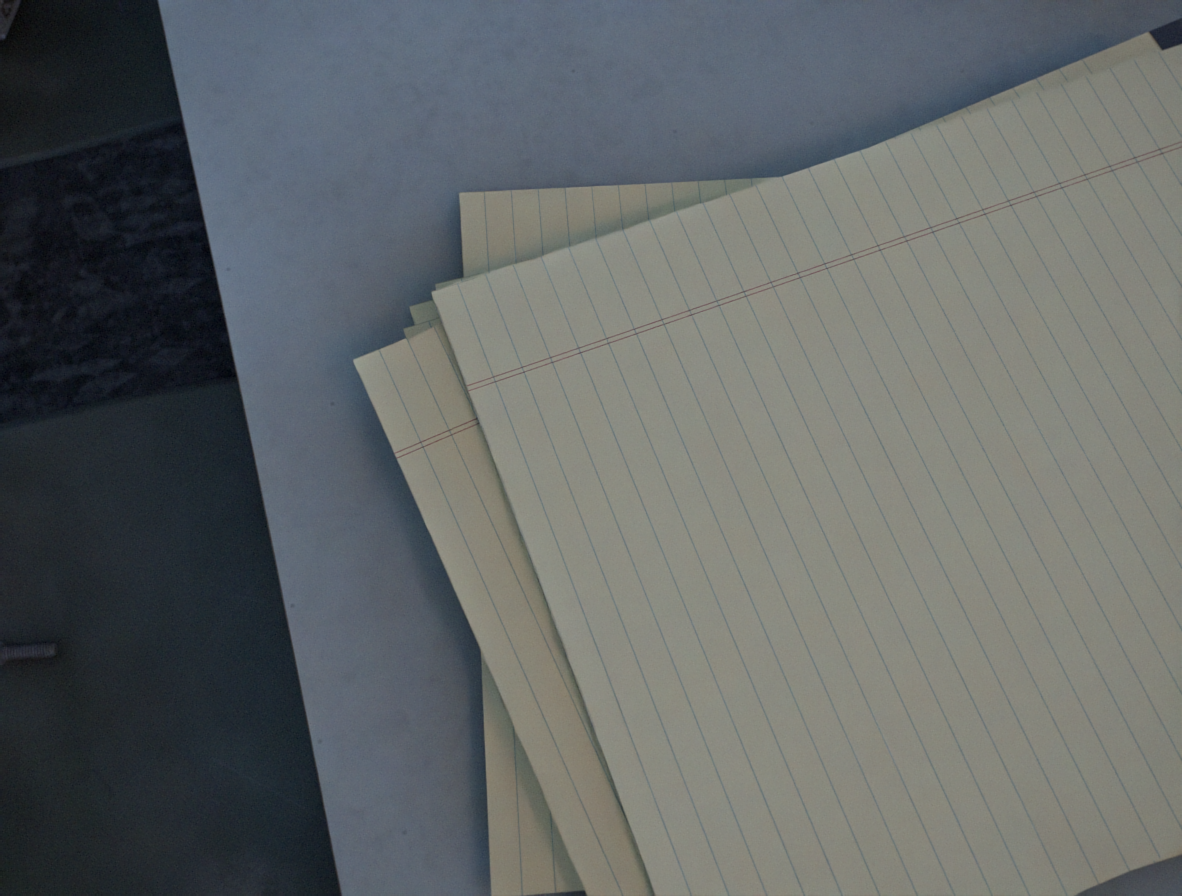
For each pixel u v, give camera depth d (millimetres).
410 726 321
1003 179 347
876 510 313
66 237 1064
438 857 310
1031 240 341
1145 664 302
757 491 313
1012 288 335
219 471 604
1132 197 346
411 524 339
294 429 347
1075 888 284
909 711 296
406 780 316
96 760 562
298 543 336
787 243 338
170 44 389
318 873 546
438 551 310
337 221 370
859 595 305
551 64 393
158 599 586
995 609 305
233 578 590
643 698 294
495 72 391
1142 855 287
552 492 311
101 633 581
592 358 324
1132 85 359
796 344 328
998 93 396
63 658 577
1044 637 303
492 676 300
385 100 386
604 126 386
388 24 395
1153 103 357
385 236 369
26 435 606
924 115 392
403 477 344
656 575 305
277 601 588
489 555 310
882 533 311
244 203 371
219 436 609
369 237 369
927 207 343
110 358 1028
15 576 587
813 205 342
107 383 1020
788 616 302
